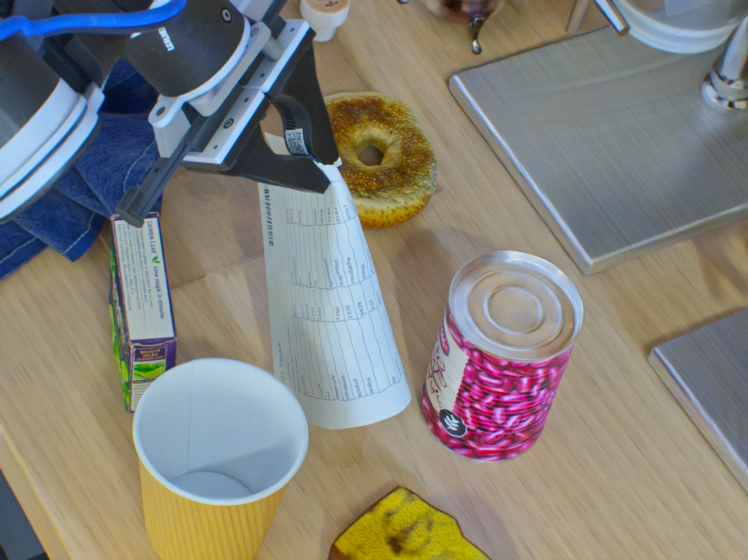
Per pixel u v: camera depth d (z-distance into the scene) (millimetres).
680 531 1217
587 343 1290
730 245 1355
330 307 1136
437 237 1324
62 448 1191
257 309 1269
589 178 1348
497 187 1356
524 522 1205
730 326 1291
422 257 1312
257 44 1047
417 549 1164
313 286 1144
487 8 1410
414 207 1301
